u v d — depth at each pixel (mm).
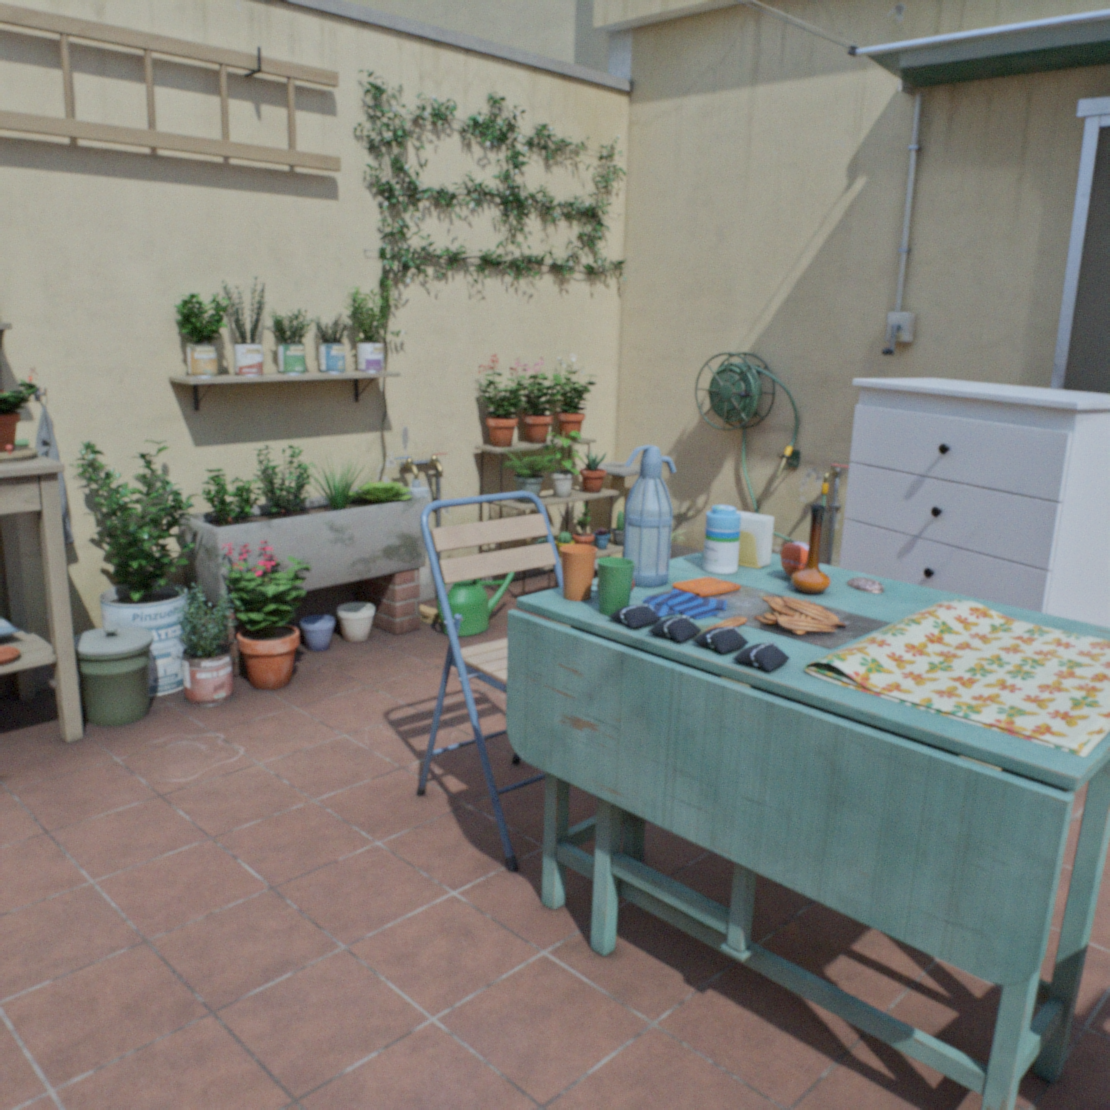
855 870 1534
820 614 1885
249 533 3466
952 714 1492
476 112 4232
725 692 1663
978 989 1988
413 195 4054
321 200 3791
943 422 2969
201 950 2044
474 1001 1921
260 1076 1711
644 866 1975
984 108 3710
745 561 2352
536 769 2911
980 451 2867
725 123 4517
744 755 1654
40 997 1884
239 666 3559
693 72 4594
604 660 1854
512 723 2074
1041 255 3651
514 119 4373
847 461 4348
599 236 4848
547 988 1965
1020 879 1347
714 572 2276
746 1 4332
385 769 2881
